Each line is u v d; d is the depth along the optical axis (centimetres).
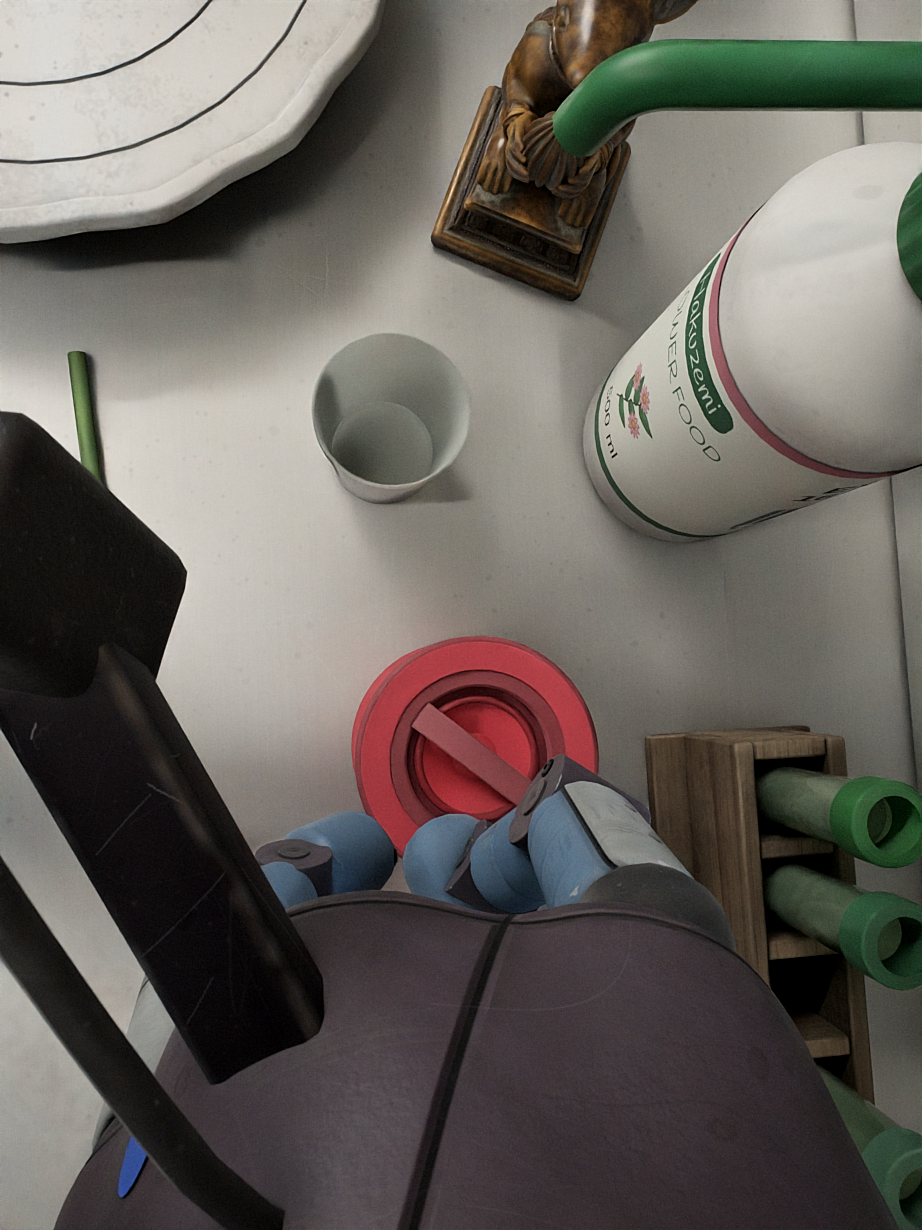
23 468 7.1
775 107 12.9
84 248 32.8
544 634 33.9
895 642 35.6
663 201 35.7
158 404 32.8
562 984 8.8
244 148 29.7
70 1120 30.8
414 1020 8.2
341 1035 8.1
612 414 30.5
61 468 7.4
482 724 28.1
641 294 35.3
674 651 34.5
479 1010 8.4
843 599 35.5
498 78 35.2
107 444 32.5
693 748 32.6
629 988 8.7
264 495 33.0
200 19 30.3
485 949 9.1
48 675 7.4
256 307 33.5
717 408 23.4
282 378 33.4
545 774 16.3
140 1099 6.2
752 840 29.0
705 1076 8.2
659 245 35.5
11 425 7.1
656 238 35.5
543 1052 8.1
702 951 9.4
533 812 15.3
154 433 32.7
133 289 33.0
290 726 32.6
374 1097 7.6
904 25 34.0
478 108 34.6
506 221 32.8
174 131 29.9
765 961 28.8
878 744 35.2
